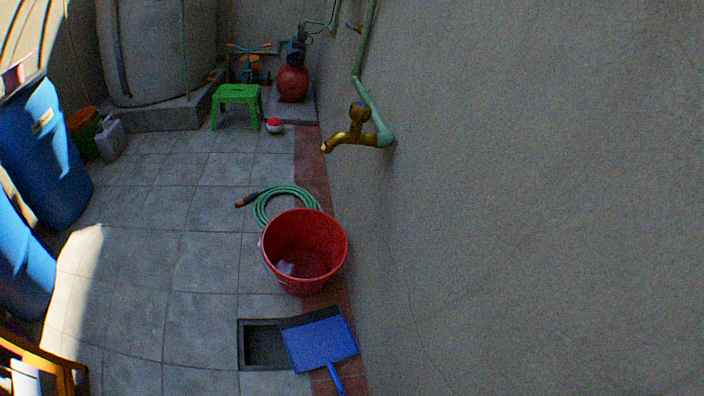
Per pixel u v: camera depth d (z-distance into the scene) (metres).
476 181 0.302
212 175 1.199
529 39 0.189
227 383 0.570
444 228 0.371
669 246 0.065
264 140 1.513
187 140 1.357
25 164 0.340
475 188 0.304
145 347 0.539
